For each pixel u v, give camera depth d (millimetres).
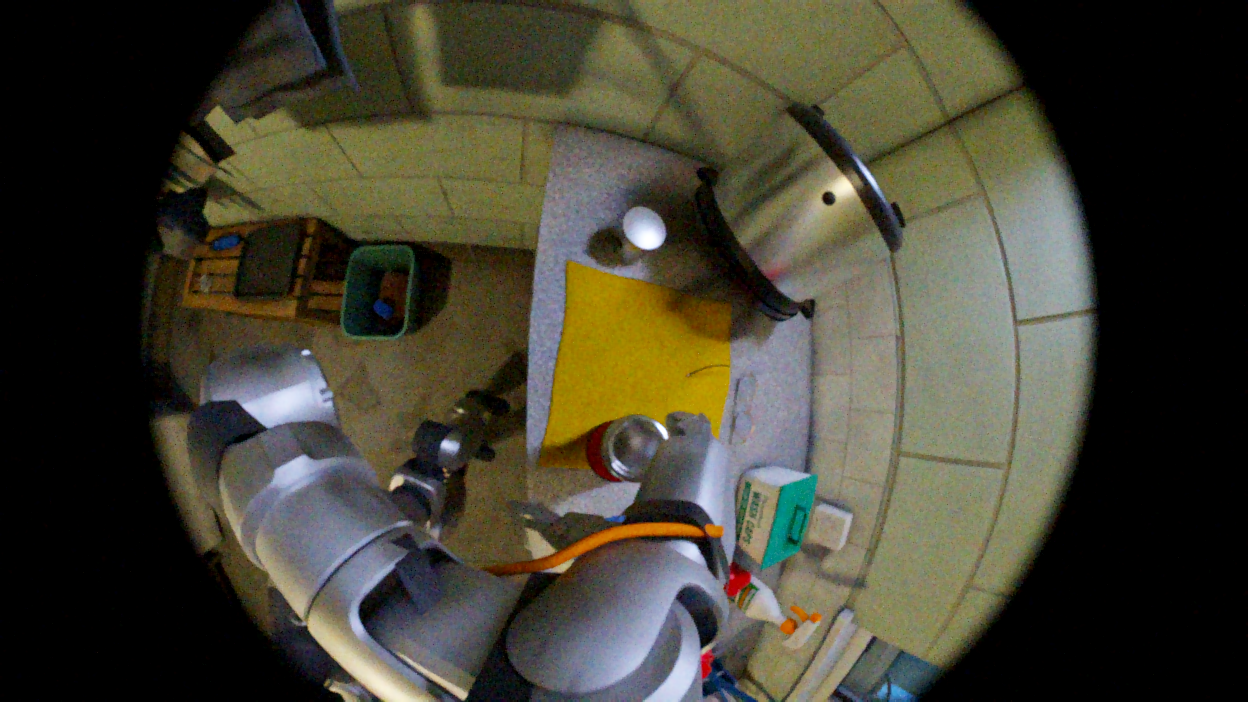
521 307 1240
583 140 432
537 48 265
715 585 59
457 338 1130
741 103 351
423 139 412
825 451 487
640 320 427
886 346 387
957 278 251
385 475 925
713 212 358
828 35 179
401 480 391
